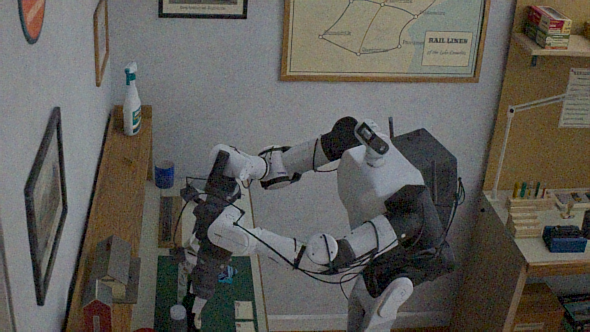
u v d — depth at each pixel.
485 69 2.795
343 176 2.048
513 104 2.817
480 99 2.849
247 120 2.945
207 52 2.838
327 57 2.812
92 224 2.131
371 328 2.166
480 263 2.967
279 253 1.765
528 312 2.941
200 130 2.975
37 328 1.442
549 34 2.492
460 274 3.205
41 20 1.457
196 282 1.944
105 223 2.214
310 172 3.026
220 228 1.851
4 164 1.153
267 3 2.745
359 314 2.286
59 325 1.706
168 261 2.488
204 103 2.926
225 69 2.862
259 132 2.964
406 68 2.810
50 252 1.571
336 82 2.857
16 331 1.227
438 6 2.699
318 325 3.344
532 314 2.935
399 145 2.045
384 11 2.723
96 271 1.891
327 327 3.347
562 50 2.512
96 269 1.900
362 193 1.939
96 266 1.914
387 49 2.783
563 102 2.799
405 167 1.943
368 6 2.719
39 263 1.397
